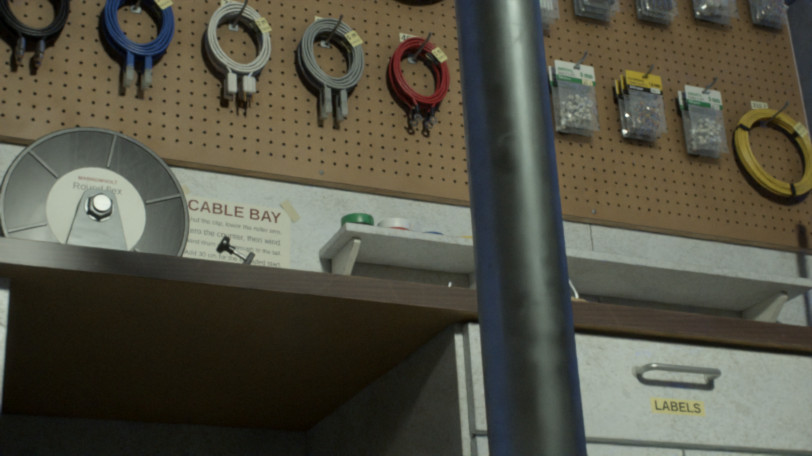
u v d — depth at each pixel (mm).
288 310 1682
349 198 2473
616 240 2701
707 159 2861
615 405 1785
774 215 2880
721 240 2814
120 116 2313
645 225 2717
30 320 1665
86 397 1985
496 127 315
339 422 2094
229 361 1862
